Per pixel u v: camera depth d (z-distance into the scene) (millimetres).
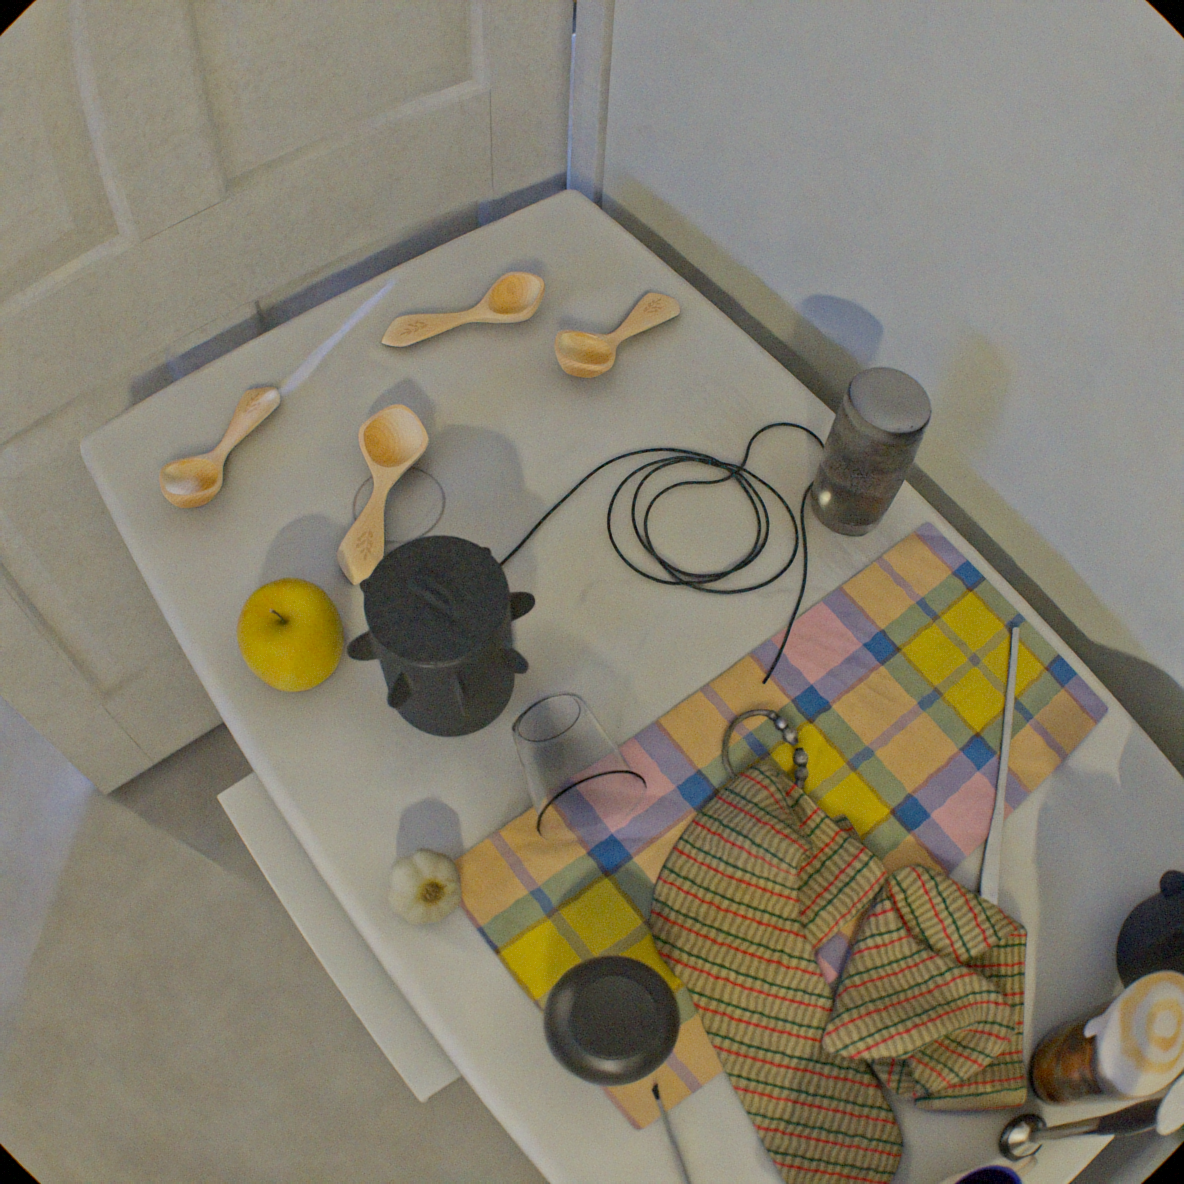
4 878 1432
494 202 1117
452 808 678
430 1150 1284
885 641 751
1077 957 631
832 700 726
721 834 654
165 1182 1206
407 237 1091
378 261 1088
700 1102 585
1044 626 766
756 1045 599
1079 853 671
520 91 1004
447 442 829
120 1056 1309
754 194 913
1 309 798
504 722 710
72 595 1149
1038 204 650
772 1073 591
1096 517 771
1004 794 687
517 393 858
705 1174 560
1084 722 721
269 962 1411
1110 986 619
